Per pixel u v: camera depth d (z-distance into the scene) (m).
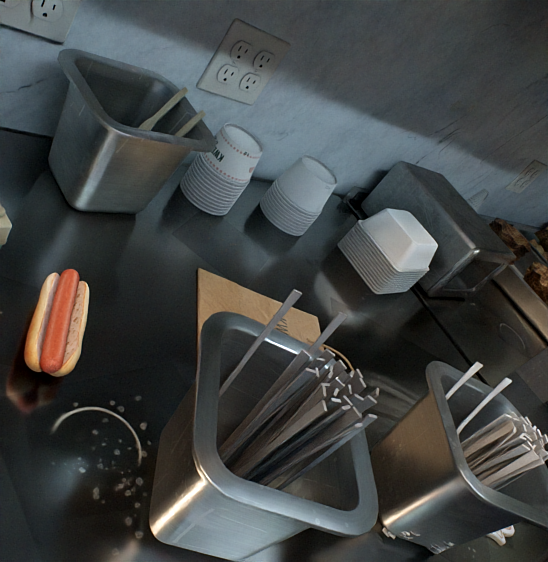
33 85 0.697
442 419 0.558
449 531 0.593
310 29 0.840
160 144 0.622
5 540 0.400
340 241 1.062
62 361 0.486
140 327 0.620
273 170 1.067
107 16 0.673
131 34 0.707
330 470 0.457
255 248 0.879
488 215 1.787
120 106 0.727
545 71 1.260
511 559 0.714
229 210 0.915
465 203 1.245
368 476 0.437
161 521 0.439
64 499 0.444
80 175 0.651
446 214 1.107
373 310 0.964
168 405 0.568
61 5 0.630
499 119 1.332
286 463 0.430
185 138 0.658
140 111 0.750
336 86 0.966
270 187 0.982
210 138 0.699
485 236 1.151
